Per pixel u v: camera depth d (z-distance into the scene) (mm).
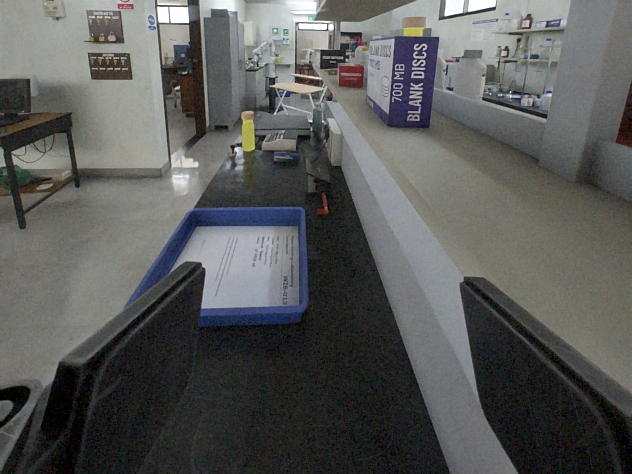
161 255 492
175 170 2372
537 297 99
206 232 604
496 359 52
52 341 1000
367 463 276
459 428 255
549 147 205
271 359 366
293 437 293
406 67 296
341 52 1071
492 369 54
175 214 1759
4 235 1541
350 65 633
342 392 332
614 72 172
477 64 419
